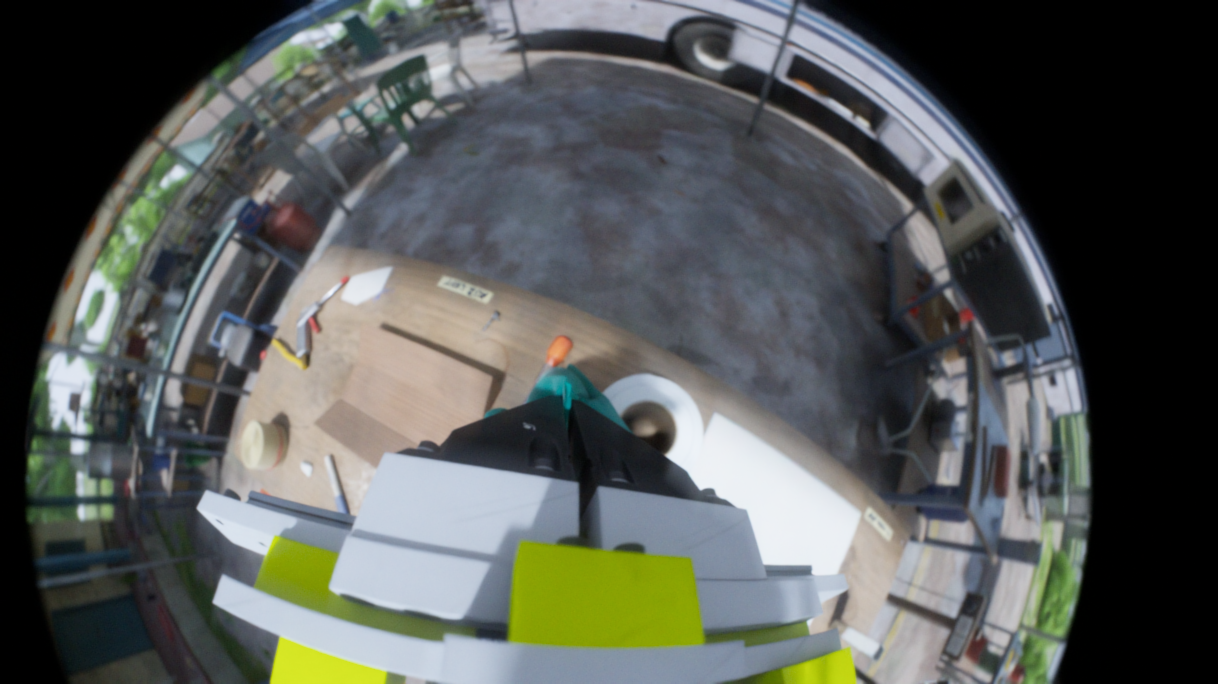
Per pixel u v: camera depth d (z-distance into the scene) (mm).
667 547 62
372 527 50
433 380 503
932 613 703
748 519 72
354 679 51
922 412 950
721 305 1254
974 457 459
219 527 54
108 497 1129
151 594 1219
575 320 513
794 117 1124
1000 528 399
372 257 560
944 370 902
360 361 537
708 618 52
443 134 1431
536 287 1337
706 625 51
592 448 87
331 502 558
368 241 1449
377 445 503
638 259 1292
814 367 1203
